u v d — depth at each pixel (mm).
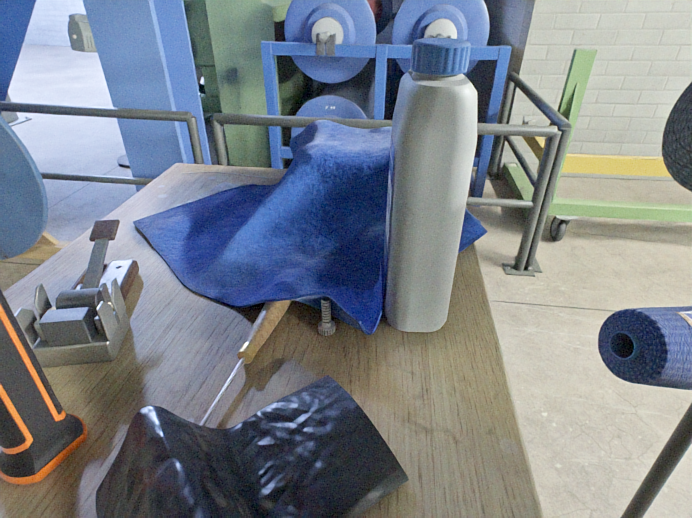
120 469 241
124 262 447
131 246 504
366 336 379
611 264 1951
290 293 395
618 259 1986
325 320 374
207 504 209
